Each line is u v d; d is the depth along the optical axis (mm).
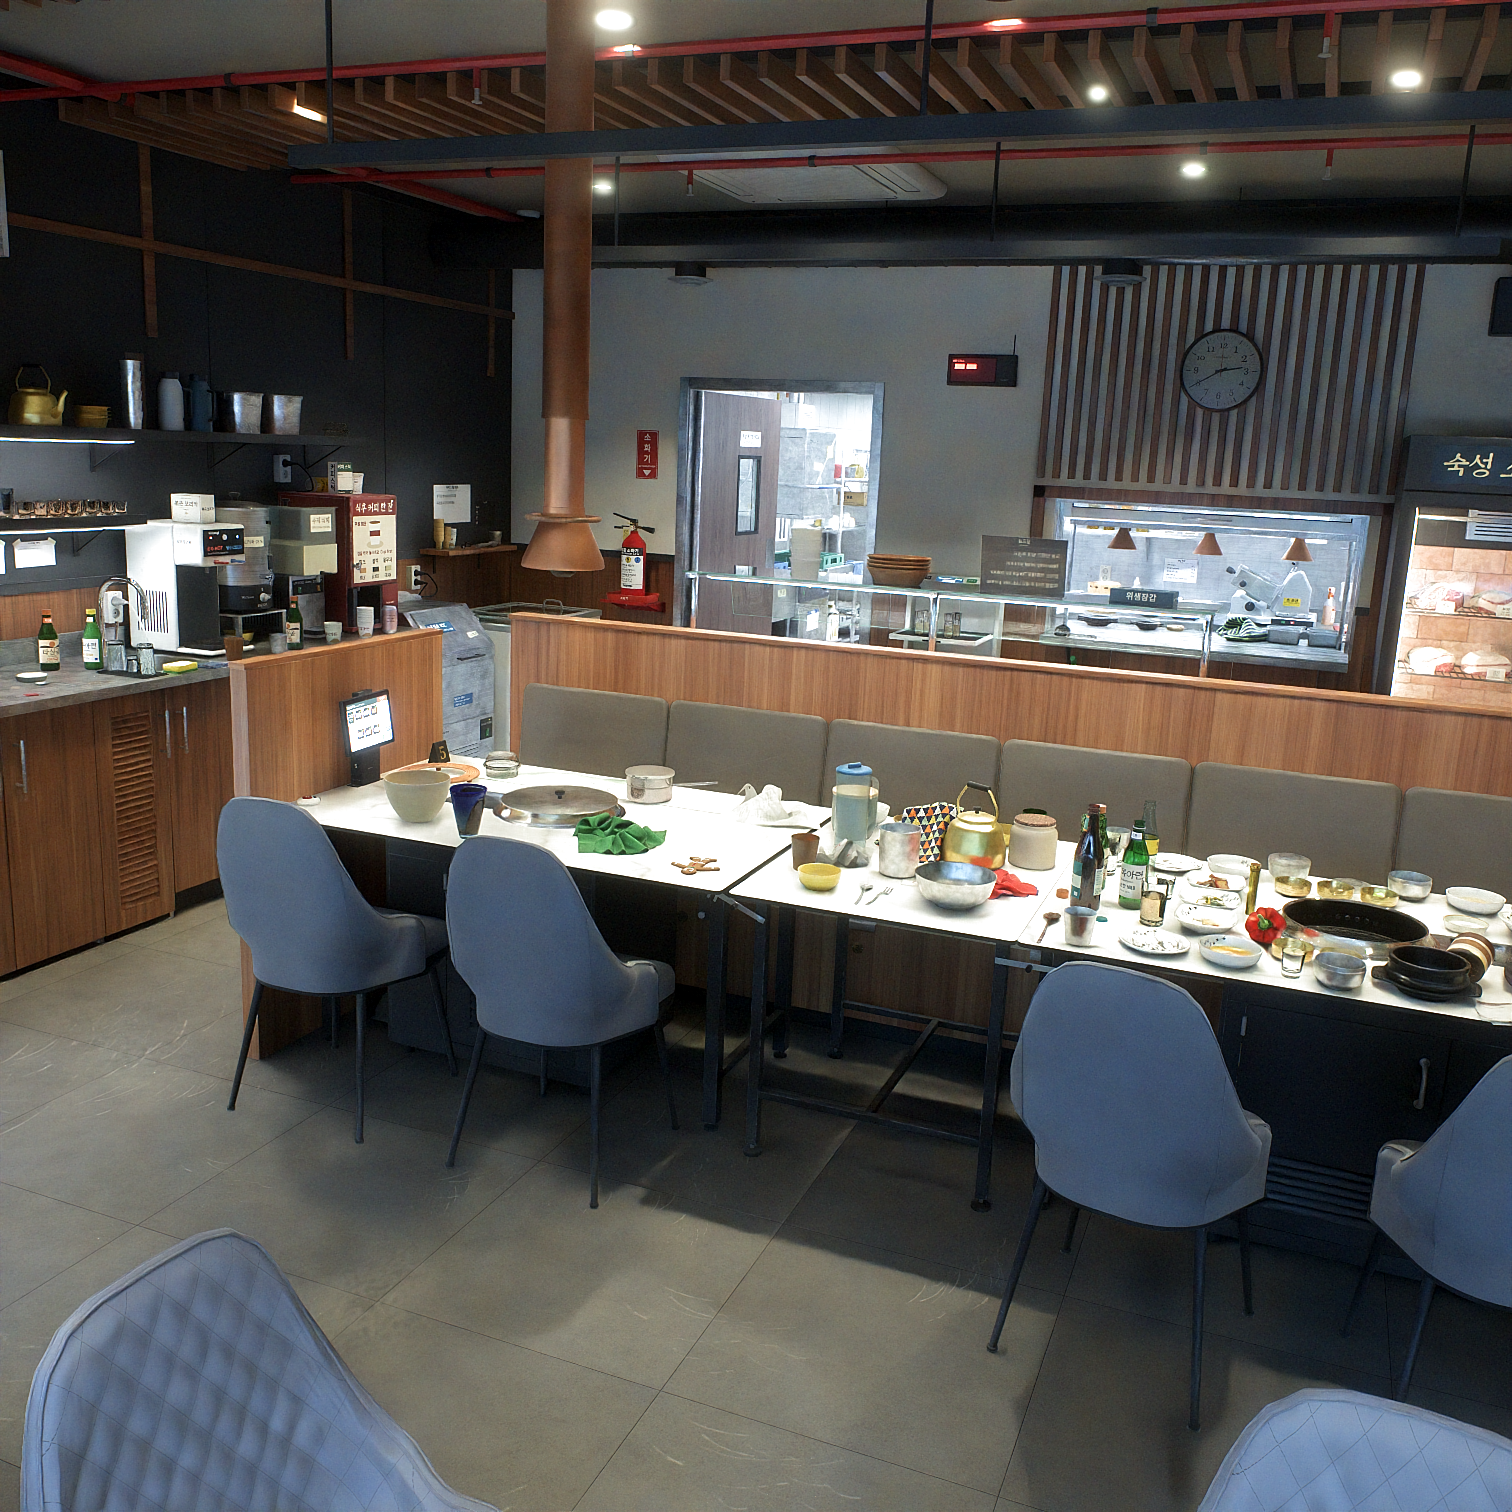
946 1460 2515
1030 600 4743
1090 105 4141
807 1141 3660
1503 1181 2329
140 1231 3114
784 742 4712
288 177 5999
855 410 13387
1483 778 3950
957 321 6825
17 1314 2805
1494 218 5241
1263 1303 3034
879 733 4589
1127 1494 2451
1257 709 4147
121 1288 1448
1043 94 4057
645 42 3983
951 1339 2863
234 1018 4260
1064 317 6634
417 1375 2679
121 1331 1435
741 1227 3241
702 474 7570
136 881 4910
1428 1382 2791
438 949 3807
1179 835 4258
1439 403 6108
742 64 4011
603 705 4957
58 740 4522
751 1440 2544
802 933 4311
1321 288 6201
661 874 3459
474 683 6787
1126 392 6561
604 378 7588
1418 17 3370
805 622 10591
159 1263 1491
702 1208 3315
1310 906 3390
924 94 3044
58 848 4573
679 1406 2626
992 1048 3271
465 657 6677
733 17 3715
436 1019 3982
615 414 7602
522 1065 3897
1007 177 5654
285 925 3474
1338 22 3361
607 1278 3019
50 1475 1352
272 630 5860
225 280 5736
